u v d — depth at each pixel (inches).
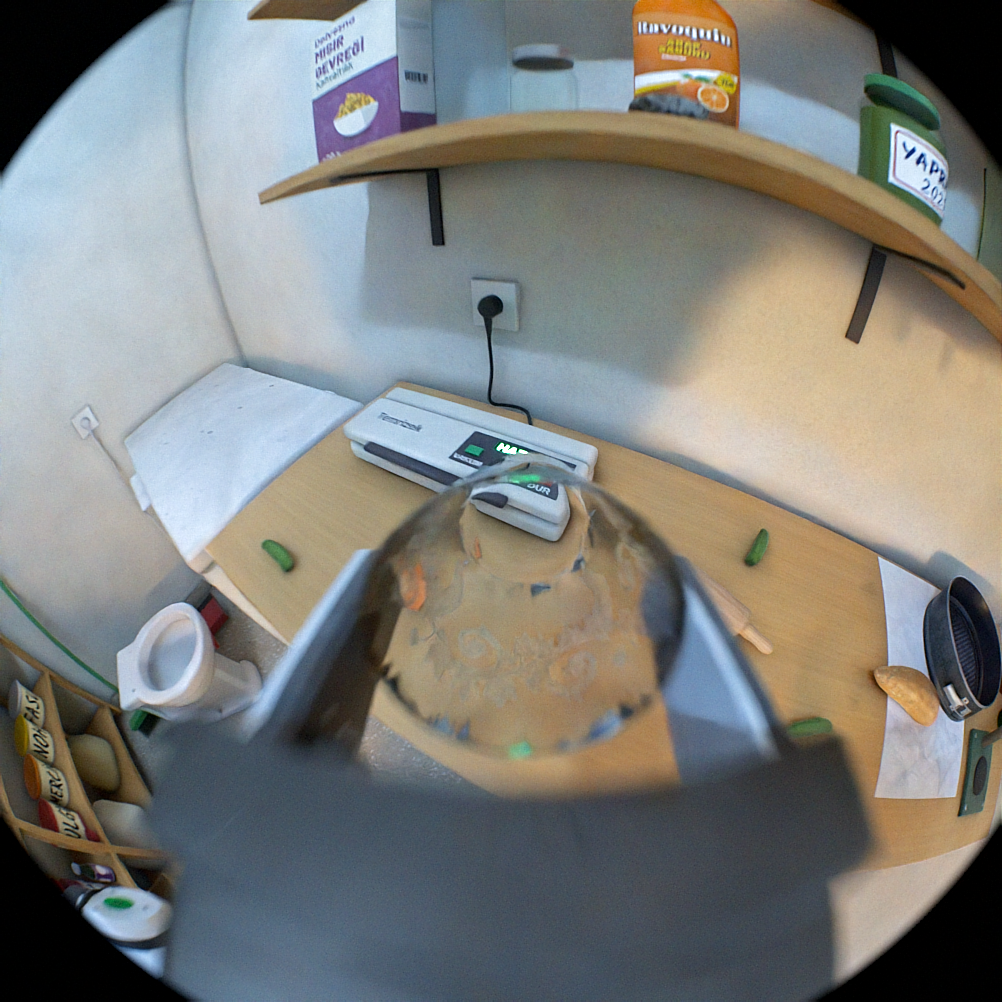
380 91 8.83
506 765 11.26
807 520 18.61
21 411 14.35
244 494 22.99
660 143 6.18
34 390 15.71
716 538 18.15
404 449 19.37
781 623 14.24
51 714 13.88
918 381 9.74
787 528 18.29
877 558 15.88
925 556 13.84
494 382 26.65
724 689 1.99
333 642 2.43
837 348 12.35
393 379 32.23
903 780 5.96
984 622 7.98
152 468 26.04
